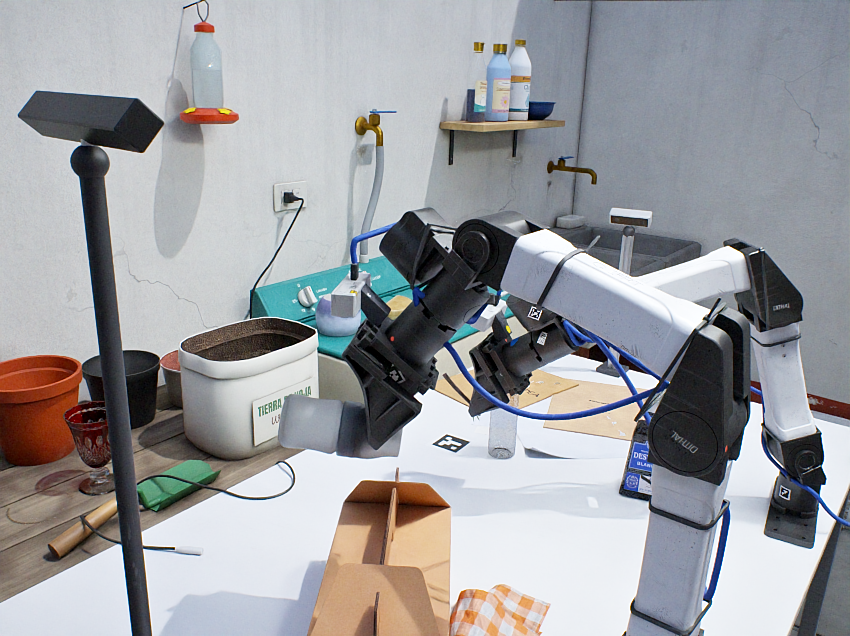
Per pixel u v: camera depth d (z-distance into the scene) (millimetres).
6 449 1327
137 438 1448
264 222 1872
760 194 2810
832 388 2815
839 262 2701
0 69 1307
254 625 921
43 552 1099
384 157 2192
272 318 1558
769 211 2805
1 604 944
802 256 2771
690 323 601
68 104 546
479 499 1214
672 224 3041
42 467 1333
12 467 1330
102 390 1436
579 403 1580
